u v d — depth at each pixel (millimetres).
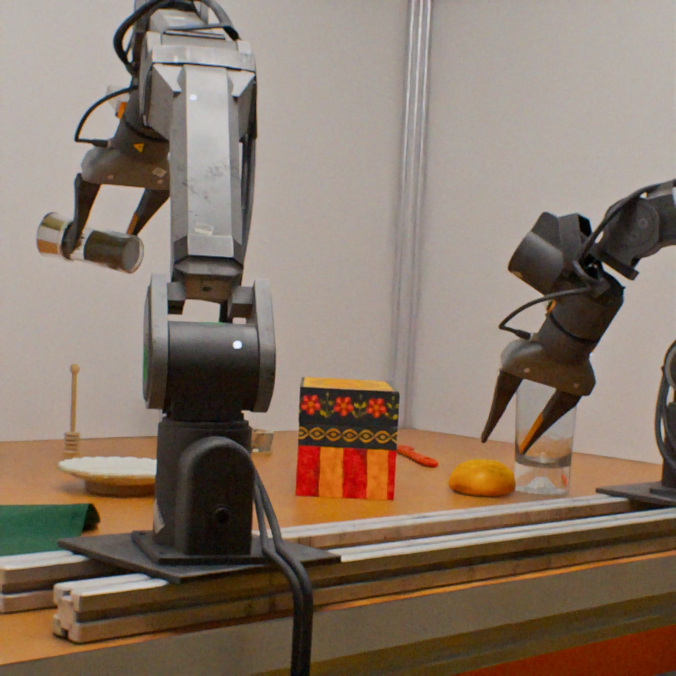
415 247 2257
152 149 1420
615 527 1178
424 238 2259
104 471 1440
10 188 1773
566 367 1434
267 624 895
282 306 2104
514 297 2121
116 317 1897
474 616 1038
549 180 2076
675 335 1915
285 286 2106
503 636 1081
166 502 917
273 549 947
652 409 1939
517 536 1089
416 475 1672
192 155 991
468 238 2190
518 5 2125
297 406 2137
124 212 1896
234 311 964
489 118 2163
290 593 925
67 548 935
